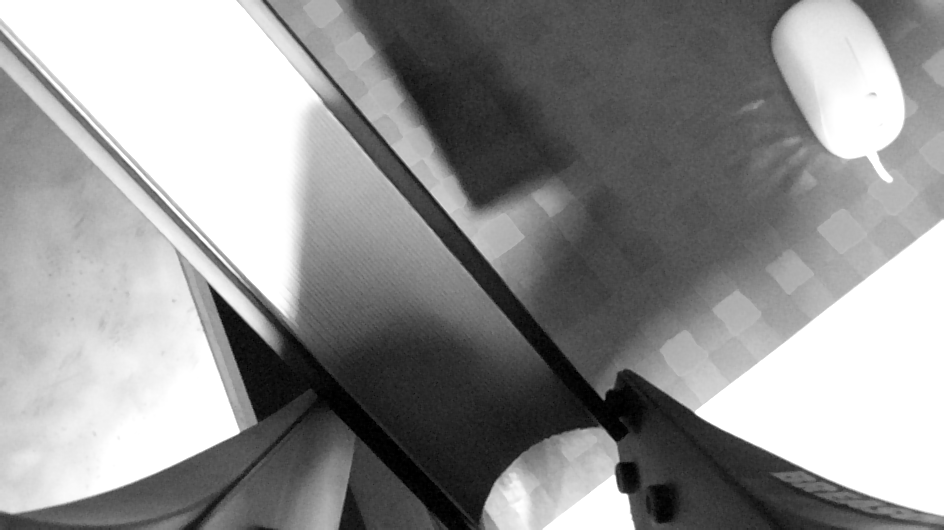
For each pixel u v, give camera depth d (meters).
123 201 0.486
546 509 0.448
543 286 0.481
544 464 0.455
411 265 0.124
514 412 0.132
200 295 0.480
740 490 0.083
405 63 0.528
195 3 0.112
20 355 0.467
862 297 0.463
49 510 0.071
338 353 0.126
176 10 0.112
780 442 0.447
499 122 0.511
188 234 0.116
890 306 0.461
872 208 0.475
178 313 0.464
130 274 0.473
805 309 0.464
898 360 0.453
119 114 0.114
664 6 0.522
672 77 0.508
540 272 0.483
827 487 0.081
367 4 0.542
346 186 0.120
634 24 0.520
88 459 0.447
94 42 0.112
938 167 0.478
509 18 0.530
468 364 0.129
